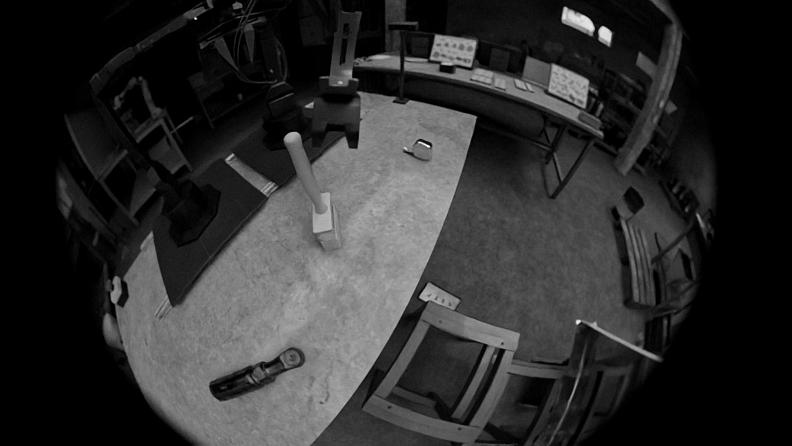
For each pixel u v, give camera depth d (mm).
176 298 183
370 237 361
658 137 1406
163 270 215
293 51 4023
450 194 437
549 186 1477
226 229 328
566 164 1724
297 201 427
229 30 230
